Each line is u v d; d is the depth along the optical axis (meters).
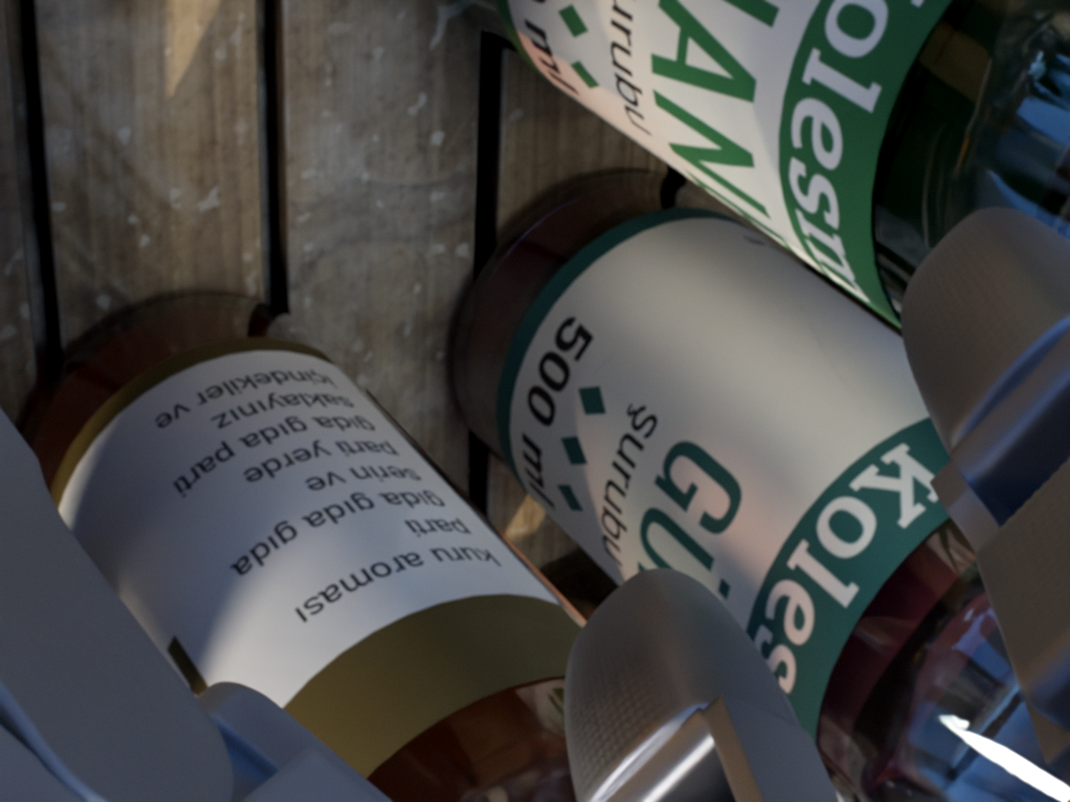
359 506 0.313
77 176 0.350
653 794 0.201
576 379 0.375
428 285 0.405
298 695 0.286
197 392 0.342
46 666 0.081
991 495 0.185
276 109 0.370
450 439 0.428
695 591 0.221
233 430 0.331
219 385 0.342
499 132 0.396
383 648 0.285
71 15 0.334
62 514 0.346
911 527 0.314
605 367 0.371
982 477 0.184
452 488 0.359
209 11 0.348
